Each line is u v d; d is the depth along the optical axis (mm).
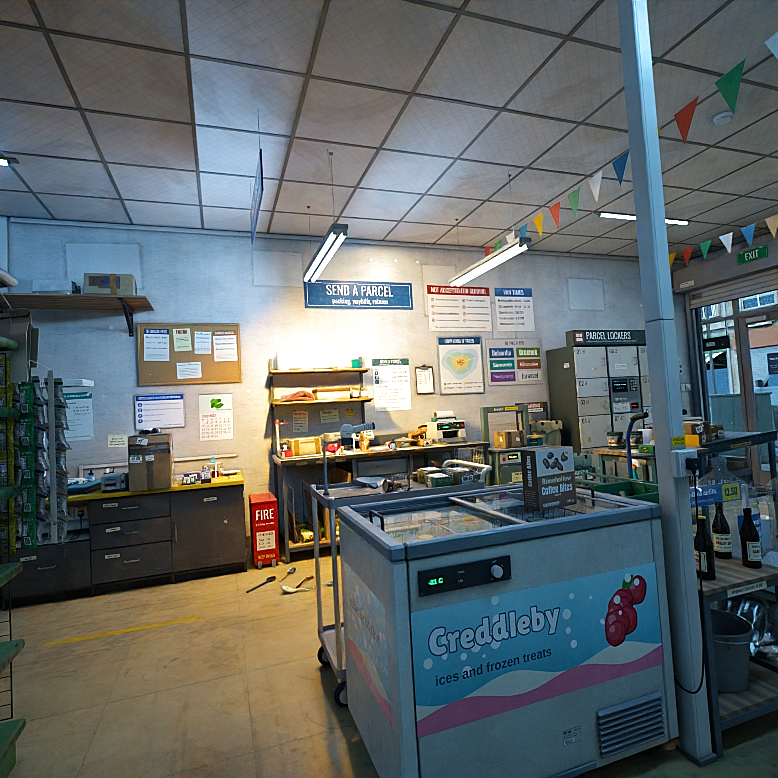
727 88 2453
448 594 1396
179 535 3724
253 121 3015
